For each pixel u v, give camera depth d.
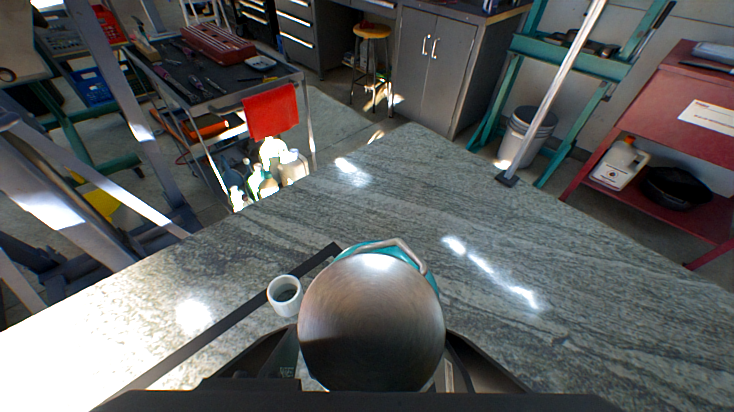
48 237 1.630
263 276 0.679
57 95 2.558
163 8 4.770
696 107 1.261
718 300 0.670
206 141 1.424
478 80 2.064
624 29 1.712
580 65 1.617
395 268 0.105
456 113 2.084
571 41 1.592
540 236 0.784
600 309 0.647
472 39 1.741
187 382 0.529
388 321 0.103
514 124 1.989
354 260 0.107
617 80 1.537
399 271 0.105
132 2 4.963
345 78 3.149
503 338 0.598
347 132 2.435
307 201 0.848
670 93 1.296
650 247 1.702
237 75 1.192
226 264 0.698
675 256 1.663
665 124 1.360
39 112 2.451
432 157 1.009
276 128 1.152
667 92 1.301
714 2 1.439
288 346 0.113
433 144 1.063
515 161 0.878
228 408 0.056
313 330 0.105
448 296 0.658
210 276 0.675
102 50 0.979
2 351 0.555
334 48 3.010
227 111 0.987
